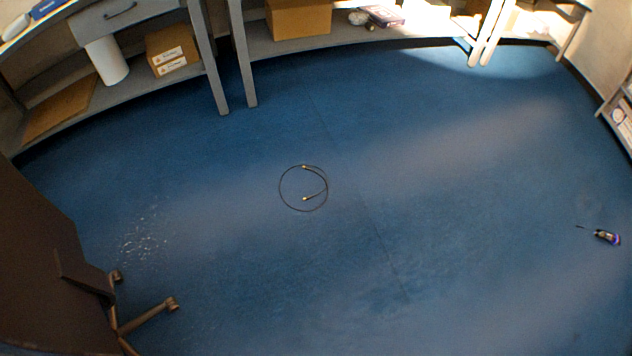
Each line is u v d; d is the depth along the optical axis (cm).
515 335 76.9
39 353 18.1
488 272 93.6
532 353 70.6
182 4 137.1
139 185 115.5
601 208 106.0
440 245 101.4
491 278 92.1
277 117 138.0
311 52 171.2
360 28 150.1
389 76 158.7
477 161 124.5
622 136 130.6
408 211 110.0
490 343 77.1
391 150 127.2
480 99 151.8
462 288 91.0
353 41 142.6
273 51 134.1
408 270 96.4
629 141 124.0
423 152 126.9
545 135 137.8
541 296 84.3
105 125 138.1
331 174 119.7
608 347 57.3
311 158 124.2
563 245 96.4
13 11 71.7
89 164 122.2
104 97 119.6
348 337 83.5
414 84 155.5
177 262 96.9
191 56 127.1
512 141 133.1
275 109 141.2
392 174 119.9
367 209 110.7
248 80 124.7
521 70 179.6
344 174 119.8
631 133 119.7
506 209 109.3
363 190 115.5
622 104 123.8
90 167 121.1
